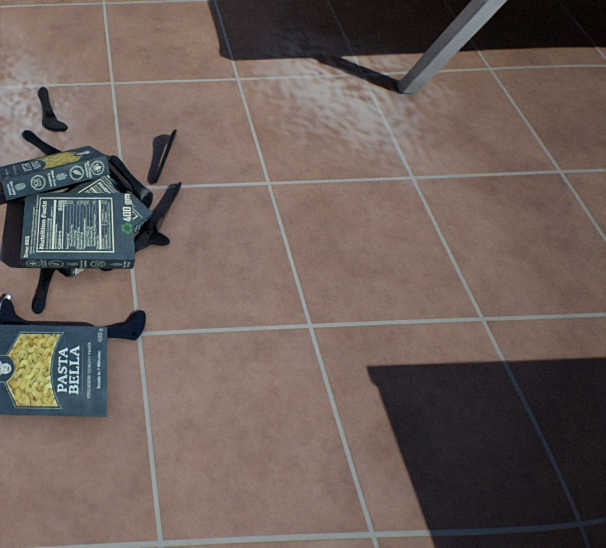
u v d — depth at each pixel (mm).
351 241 762
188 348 678
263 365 665
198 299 714
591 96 916
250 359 669
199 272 737
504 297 714
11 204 801
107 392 648
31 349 631
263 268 739
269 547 560
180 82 943
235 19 1039
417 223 778
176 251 755
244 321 697
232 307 708
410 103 911
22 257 660
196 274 735
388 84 937
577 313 701
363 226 776
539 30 1011
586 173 826
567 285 723
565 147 855
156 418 631
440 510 579
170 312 705
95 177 717
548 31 1009
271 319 698
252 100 917
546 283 725
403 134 873
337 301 712
